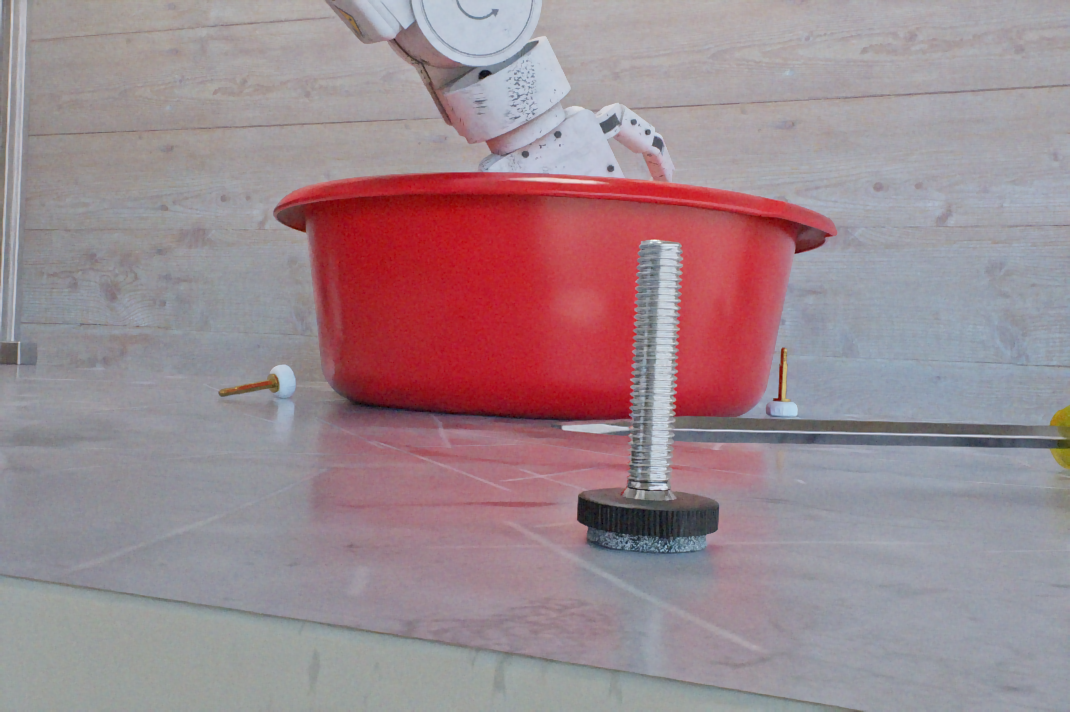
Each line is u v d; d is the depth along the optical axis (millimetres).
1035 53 861
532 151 635
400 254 618
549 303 597
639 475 218
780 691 124
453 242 601
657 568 193
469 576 179
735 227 628
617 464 379
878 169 904
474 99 607
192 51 1178
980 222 873
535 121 621
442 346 613
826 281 918
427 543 208
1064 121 852
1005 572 206
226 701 151
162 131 1192
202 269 1168
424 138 1068
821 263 920
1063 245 850
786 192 932
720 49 956
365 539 210
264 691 149
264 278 1137
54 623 163
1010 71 867
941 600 178
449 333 610
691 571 192
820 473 380
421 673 140
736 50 951
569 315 598
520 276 595
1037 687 131
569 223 590
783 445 505
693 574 190
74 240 1237
